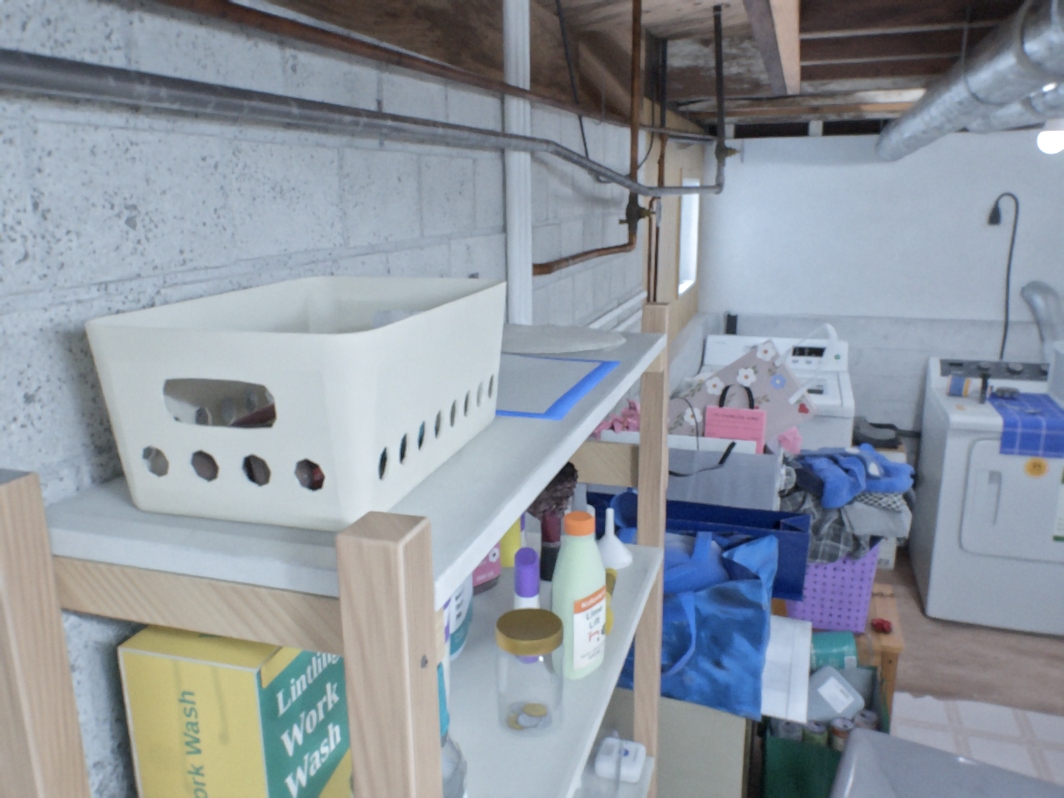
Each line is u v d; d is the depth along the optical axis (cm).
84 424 60.7
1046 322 380.9
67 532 53.2
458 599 98.3
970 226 395.9
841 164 406.3
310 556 49.1
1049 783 158.1
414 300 76.9
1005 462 331.7
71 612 60.6
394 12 146.8
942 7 157.8
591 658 96.1
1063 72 113.5
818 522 250.6
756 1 135.8
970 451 337.0
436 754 47.2
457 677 96.6
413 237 110.2
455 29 172.1
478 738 85.8
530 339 113.2
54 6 56.1
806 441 354.7
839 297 421.2
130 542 51.8
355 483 50.4
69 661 55.7
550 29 233.9
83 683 62.2
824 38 200.7
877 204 405.7
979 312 403.5
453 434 64.9
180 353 50.0
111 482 62.0
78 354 59.8
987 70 140.3
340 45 81.7
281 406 49.4
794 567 173.3
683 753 157.0
